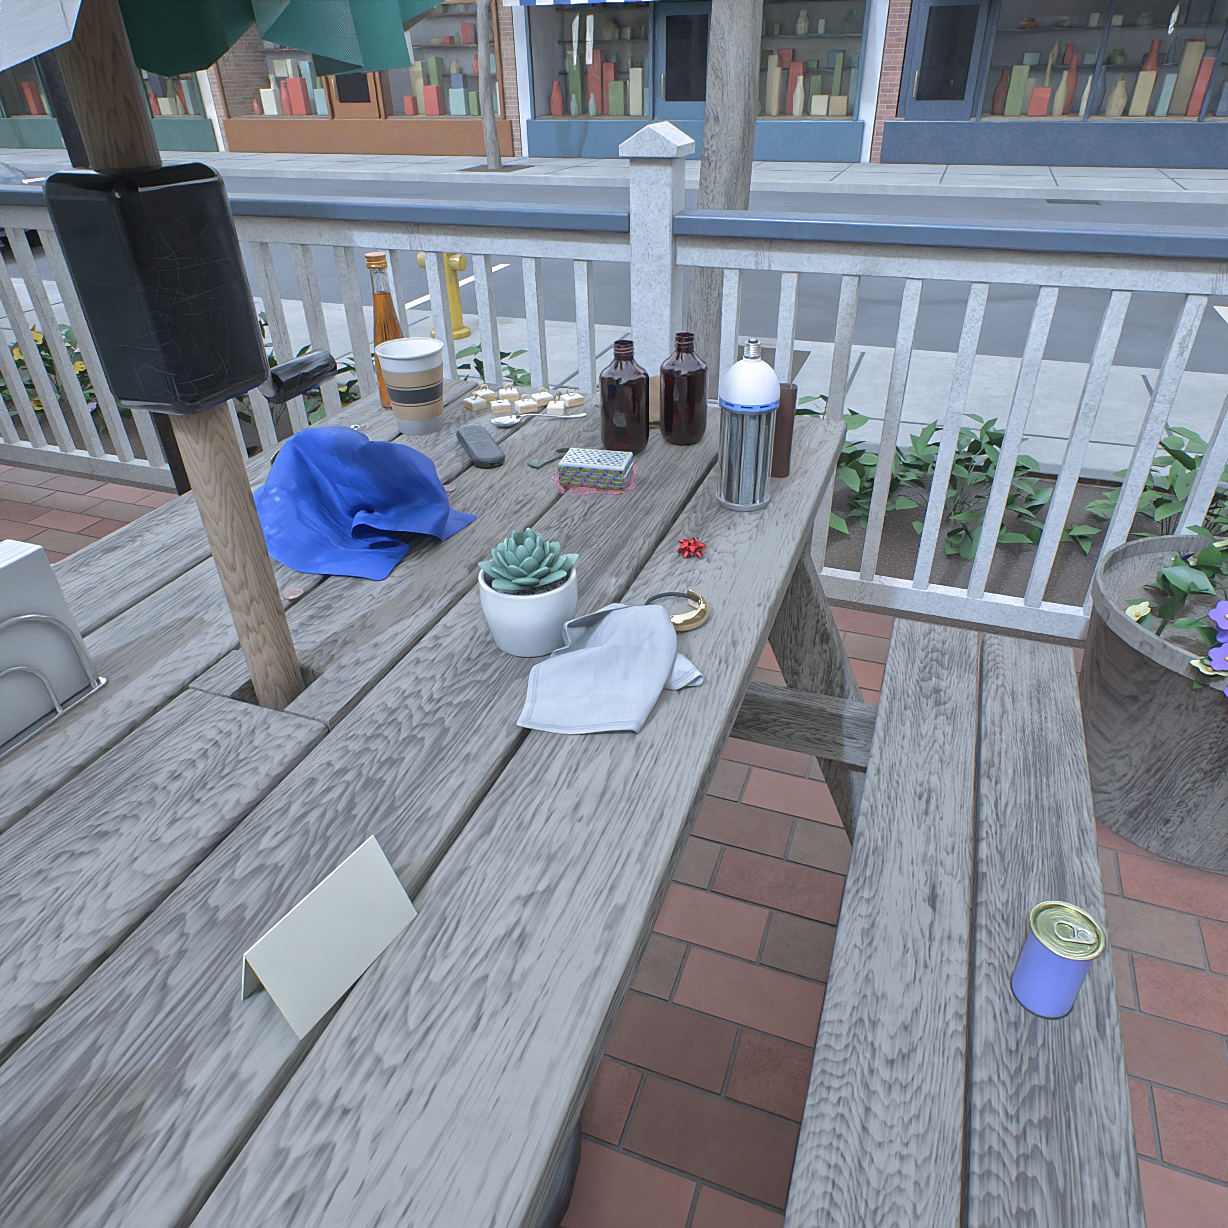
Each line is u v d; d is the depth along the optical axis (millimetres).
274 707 695
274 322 2198
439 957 486
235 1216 378
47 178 482
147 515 975
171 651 746
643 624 688
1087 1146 681
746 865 1481
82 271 501
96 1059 439
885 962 822
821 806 1595
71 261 500
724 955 1335
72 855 554
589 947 490
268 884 532
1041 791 1009
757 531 918
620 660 672
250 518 617
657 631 688
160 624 783
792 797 1616
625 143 1645
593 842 556
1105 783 1509
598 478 1007
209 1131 409
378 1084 426
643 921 508
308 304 2135
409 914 506
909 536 2496
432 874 538
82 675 693
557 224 1786
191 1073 432
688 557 873
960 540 2470
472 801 595
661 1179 1068
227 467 590
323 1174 392
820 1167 671
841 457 2461
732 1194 1054
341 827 571
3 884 535
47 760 631
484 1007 460
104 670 724
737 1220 1028
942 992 794
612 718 644
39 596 646
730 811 1588
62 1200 385
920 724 1113
